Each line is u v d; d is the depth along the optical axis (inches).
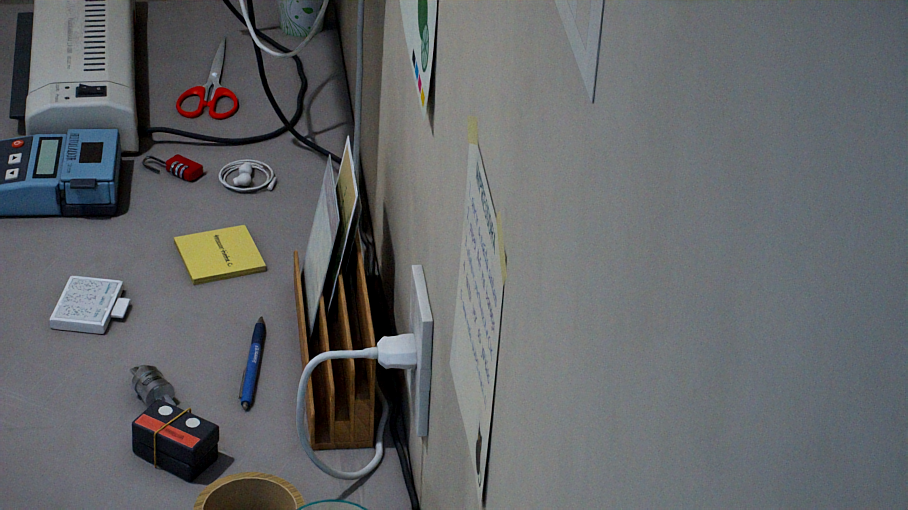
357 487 62.75
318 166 78.97
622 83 29.52
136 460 63.30
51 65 79.44
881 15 18.19
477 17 44.65
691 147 25.49
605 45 30.65
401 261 64.59
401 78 62.23
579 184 33.24
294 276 71.08
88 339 68.56
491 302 44.04
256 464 63.44
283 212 76.00
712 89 24.32
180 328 69.38
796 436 21.38
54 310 69.10
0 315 69.48
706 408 25.25
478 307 46.13
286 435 64.74
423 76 54.37
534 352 38.59
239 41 87.50
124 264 72.51
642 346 28.87
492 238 43.48
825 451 20.38
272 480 60.20
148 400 64.99
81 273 71.88
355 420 63.66
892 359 18.26
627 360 29.95
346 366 64.23
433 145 54.25
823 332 20.29
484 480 46.57
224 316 70.11
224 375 67.25
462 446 50.49
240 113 82.18
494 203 43.16
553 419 36.72
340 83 84.77
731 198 23.64
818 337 20.46
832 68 19.66
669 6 26.38
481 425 46.32
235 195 76.85
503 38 40.94
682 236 26.16
